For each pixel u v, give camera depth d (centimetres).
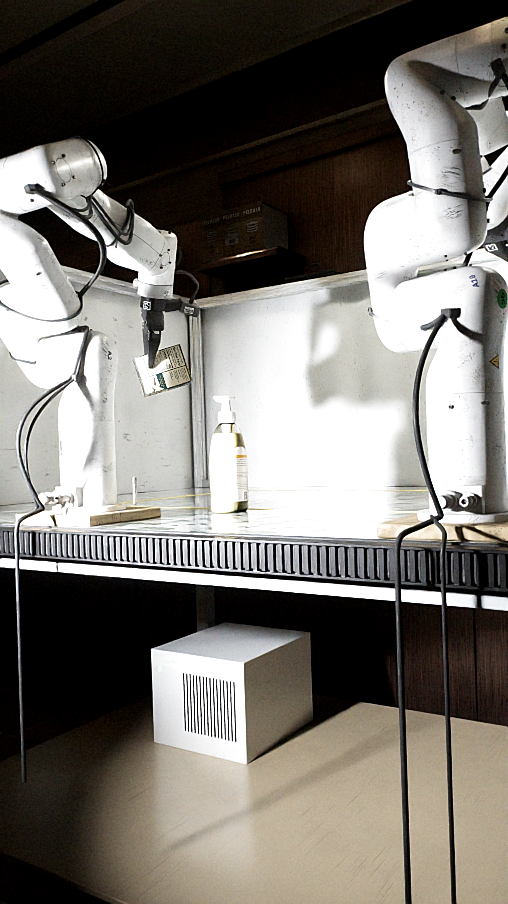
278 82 324.5
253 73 332.1
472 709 214.4
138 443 227.7
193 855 133.8
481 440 88.4
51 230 415.9
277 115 325.1
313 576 90.5
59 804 155.3
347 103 305.3
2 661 354.9
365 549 87.1
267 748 179.8
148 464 230.6
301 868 128.5
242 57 334.1
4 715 279.3
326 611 241.9
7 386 186.5
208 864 130.7
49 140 411.0
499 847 133.1
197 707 179.6
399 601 81.2
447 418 89.6
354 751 177.7
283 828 142.4
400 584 81.3
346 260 306.8
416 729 190.3
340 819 145.1
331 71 309.3
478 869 126.4
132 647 304.6
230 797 156.0
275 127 325.8
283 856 132.5
